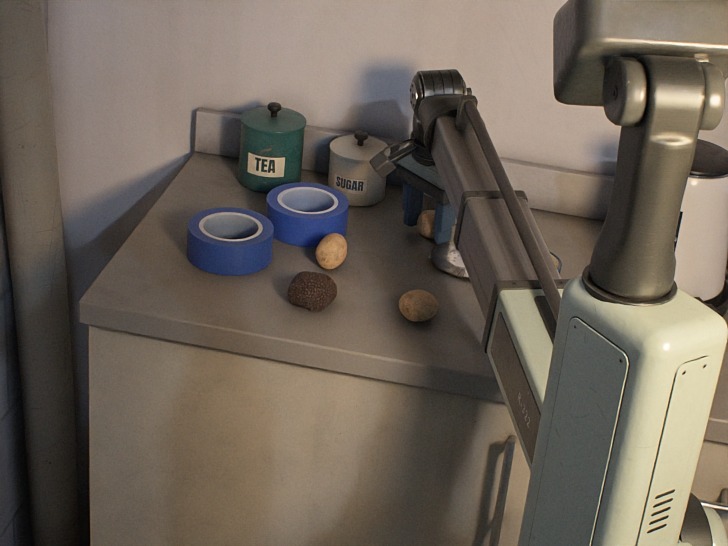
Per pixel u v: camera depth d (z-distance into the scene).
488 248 1.709
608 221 1.060
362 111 2.303
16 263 2.309
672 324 1.023
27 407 2.482
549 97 2.231
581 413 1.082
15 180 2.206
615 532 1.083
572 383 1.084
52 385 2.446
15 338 2.450
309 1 2.238
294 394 1.956
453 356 1.897
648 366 1.015
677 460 1.072
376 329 1.939
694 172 1.939
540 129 2.258
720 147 2.012
